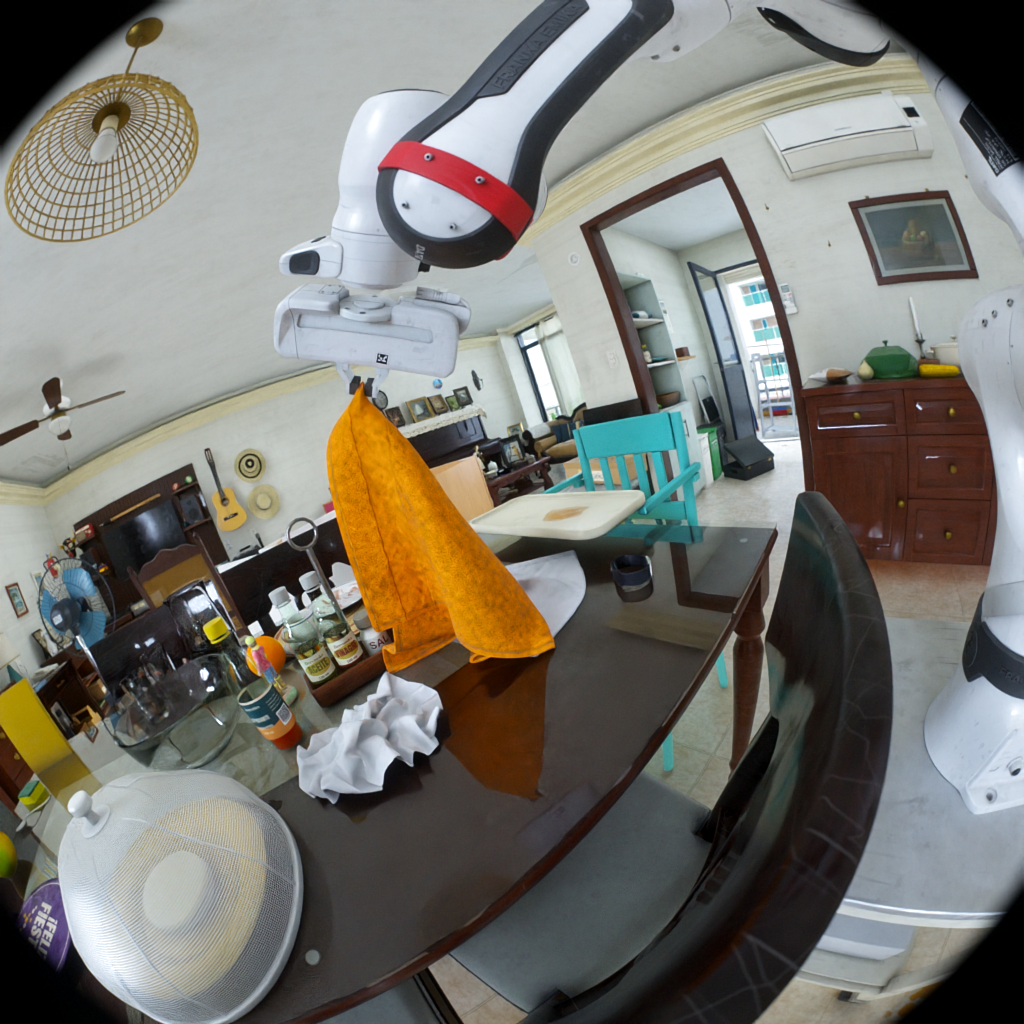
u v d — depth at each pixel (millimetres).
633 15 59
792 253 1137
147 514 2833
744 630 579
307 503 4143
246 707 346
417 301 319
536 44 82
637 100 937
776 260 1216
